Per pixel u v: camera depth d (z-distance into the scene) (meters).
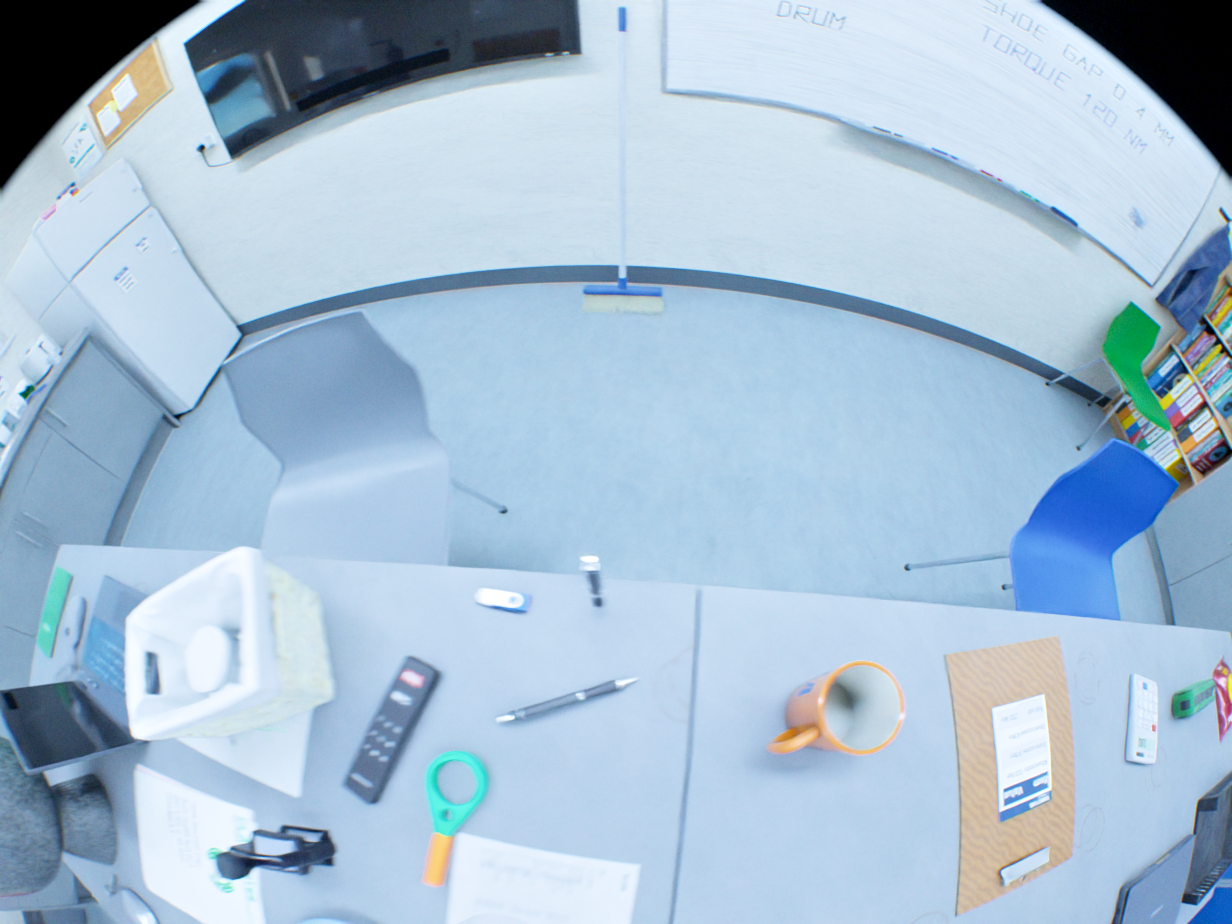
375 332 0.606
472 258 1.573
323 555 0.804
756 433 1.409
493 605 0.460
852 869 0.369
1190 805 0.303
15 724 0.206
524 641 0.456
